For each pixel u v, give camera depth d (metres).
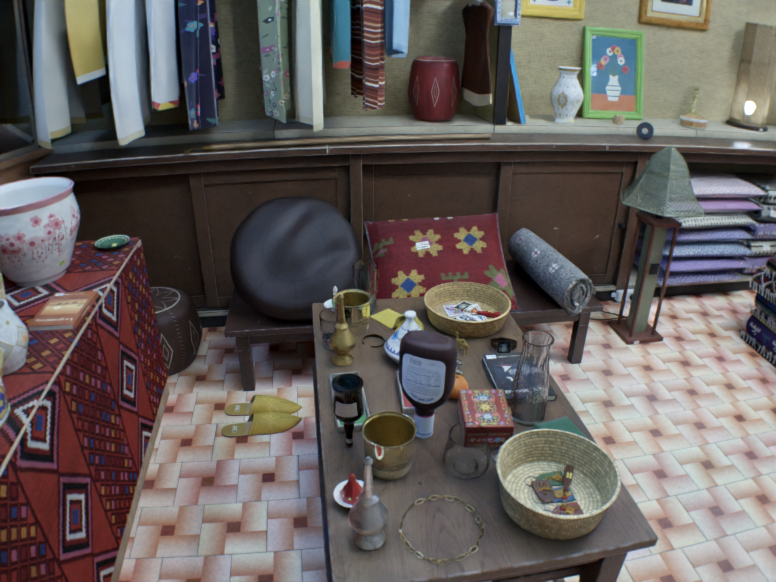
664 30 2.819
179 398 2.182
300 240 2.107
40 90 1.895
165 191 2.410
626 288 2.582
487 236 2.222
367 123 2.617
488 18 2.264
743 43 2.808
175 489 1.749
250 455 1.904
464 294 1.735
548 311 2.222
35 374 1.176
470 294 1.732
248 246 2.087
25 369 1.192
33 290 1.553
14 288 1.565
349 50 2.150
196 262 2.574
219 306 2.649
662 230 2.372
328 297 2.073
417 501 1.029
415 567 0.896
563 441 1.090
